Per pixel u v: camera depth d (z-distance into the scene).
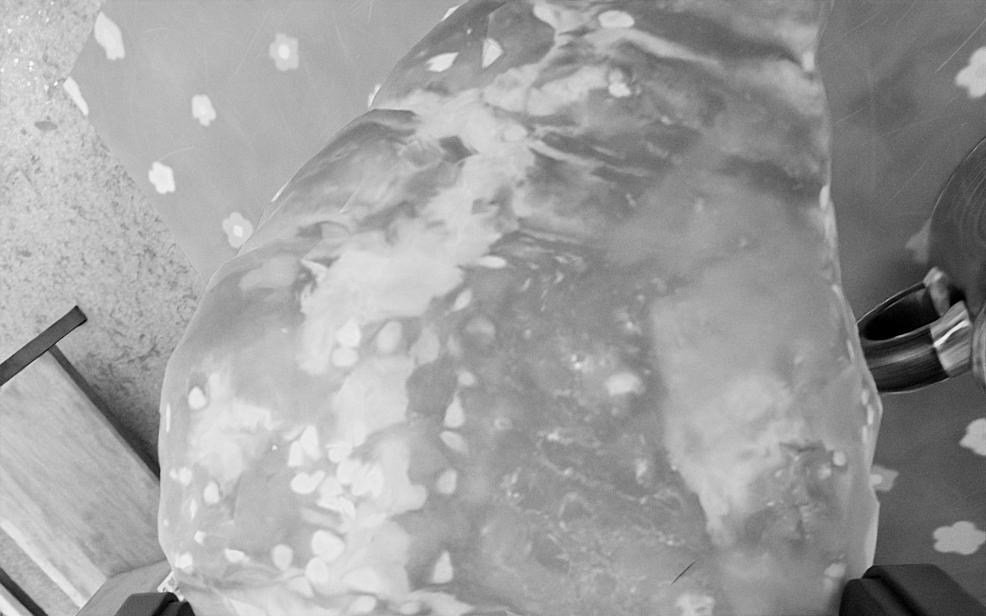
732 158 0.083
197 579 0.087
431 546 0.081
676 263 0.083
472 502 0.081
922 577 0.081
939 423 0.349
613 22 0.084
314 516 0.081
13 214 1.529
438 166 0.081
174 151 0.428
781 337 0.084
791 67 0.085
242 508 0.080
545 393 0.082
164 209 0.456
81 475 1.777
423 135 0.082
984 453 0.349
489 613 0.082
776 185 0.084
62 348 1.728
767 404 0.084
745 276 0.083
